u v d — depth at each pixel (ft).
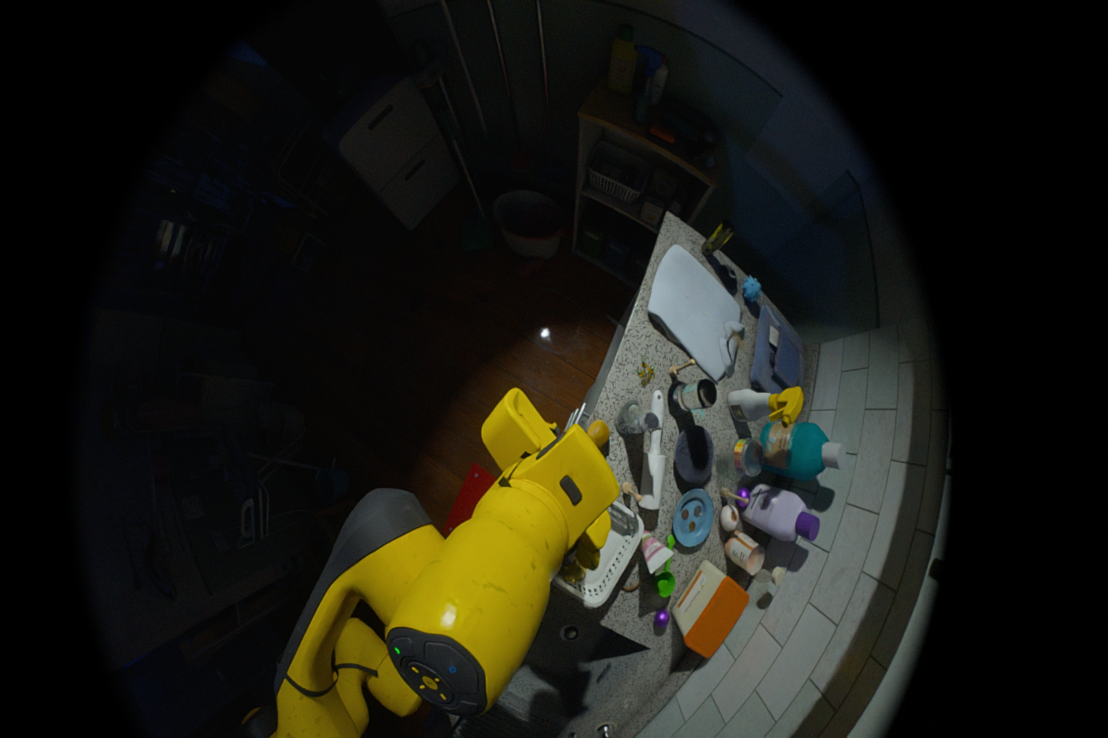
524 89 2.104
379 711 6.570
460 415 5.139
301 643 0.544
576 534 0.709
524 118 2.664
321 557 4.378
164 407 2.213
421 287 5.085
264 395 6.070
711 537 1.759
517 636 0.433
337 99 2.724
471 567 0.468
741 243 2.411
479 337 4.951
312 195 4.805
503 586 0.460
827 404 1.067
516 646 0.426
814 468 0.952
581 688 2.636
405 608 0.421
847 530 0.679
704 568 1.704
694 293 1.606
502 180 4.419
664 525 1.837
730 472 1.691
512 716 2.480
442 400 5.184
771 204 1.465
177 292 4.923
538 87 2.002
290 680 0.481
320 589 0.609
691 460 1.656
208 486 3.418
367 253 5.283
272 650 6.498
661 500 1.830
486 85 2.174
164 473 1.843
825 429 1.068
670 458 1.794
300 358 5.916
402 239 5.086
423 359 5.195
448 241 4.899
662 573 1.854
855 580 0.505
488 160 3.971
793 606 0.967
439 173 4.142
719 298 1.550
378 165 3.082
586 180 2.822
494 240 4.727
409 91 2.185
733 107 0.845
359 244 5.313
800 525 0.979
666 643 1.888
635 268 3.837
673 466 1.793
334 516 5.986
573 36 1.073
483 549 0.505
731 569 1.729
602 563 1.935
